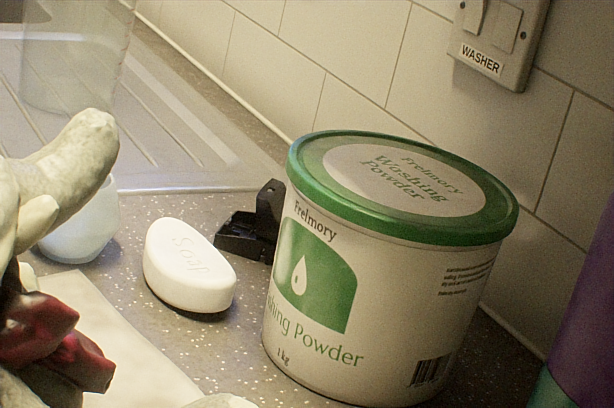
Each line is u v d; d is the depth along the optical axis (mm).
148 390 556
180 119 988
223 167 898
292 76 974
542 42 684
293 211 580
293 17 969
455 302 571
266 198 724
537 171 695
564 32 665
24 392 381
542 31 684
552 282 686
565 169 671
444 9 774
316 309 574
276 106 1003
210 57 1126
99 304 628
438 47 783
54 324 386
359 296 558
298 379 598
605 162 639
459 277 561
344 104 899
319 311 574
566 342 454
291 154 589
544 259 692
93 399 536
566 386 450
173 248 669
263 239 733
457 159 651
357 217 536
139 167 856
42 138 861
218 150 929
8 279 401
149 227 747
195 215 785
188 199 809
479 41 724
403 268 546
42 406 382
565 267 674
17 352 379
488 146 738
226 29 1091
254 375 598
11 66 1026
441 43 779
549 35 678
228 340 628
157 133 939
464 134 761
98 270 670
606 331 427
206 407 480
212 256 673
